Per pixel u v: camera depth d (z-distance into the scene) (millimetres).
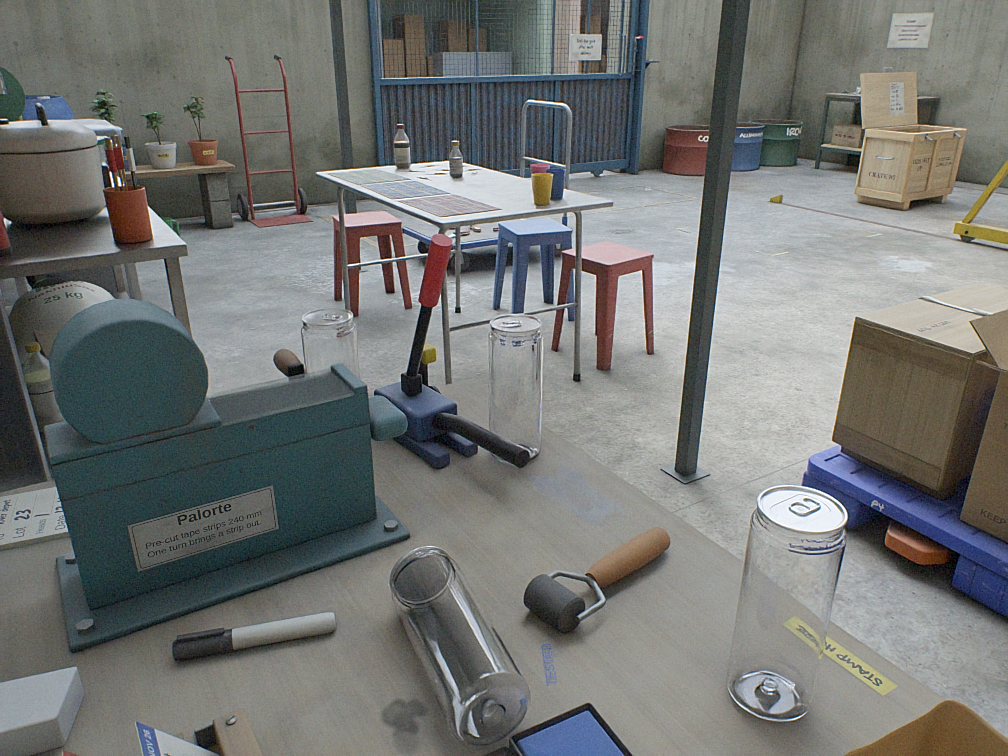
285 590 740
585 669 648
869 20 8056
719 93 2005
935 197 6603
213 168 5426
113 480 670
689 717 602
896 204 6347
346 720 599
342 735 586
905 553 1997
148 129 5625
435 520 848
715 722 598
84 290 2648
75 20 5177
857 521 2161
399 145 3454
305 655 662
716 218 2120
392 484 917
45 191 1917
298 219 5887
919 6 7602
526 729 572
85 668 647
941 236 5449
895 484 2132
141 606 706
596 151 7711
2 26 4985
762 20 8390
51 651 665
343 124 4260
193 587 731
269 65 5912
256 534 762
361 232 3738
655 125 8100
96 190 2018
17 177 1890
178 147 5771
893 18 7837
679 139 7798
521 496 893
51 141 1890
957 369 1887
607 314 3155
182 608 705
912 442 2035
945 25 7436
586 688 629
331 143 6366
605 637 683
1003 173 5019
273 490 755
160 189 5803
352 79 6259
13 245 1805
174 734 586
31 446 1204
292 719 600
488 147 7053
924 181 6360
